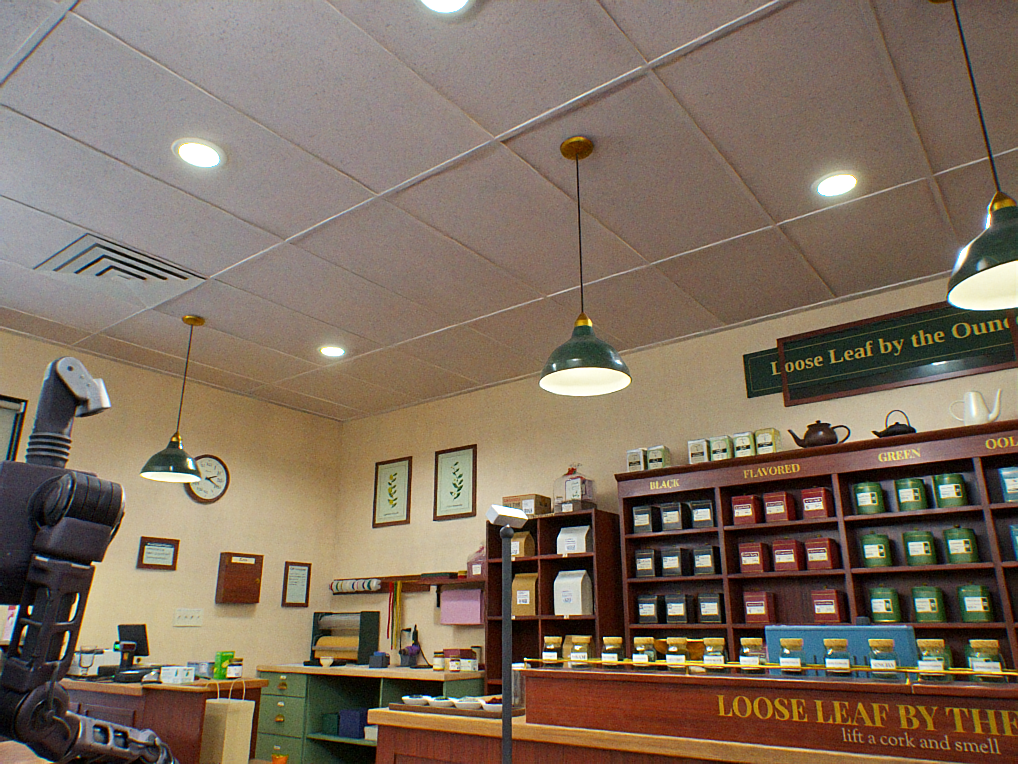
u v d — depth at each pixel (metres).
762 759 1.520
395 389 5.480
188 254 3.496
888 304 3.857
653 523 4.178
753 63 2.314
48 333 4.429
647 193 3.010
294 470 5.851
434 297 3.954
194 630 4.961
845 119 2.571
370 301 4.004
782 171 2.865
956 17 1.979
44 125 2.597
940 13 2.128
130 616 4.649
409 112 2.532
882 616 3.359
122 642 3.469
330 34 2.200
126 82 2.392
